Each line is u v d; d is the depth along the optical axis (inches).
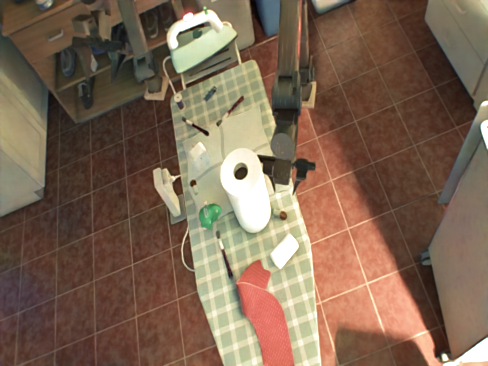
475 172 48.76
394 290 72.81
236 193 37.75
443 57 90.99
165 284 83.45
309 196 84.28
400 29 97.05
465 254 54.11
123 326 81.73
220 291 43.53
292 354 39.15
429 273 72.65
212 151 51.35
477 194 48.73
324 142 88.86
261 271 43.28
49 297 88.42
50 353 82.92
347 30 100.70
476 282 51.26
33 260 93.49
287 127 36.08
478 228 49.27
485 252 47.87
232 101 54.13
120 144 102.15
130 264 87.25
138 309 82.51
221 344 41.18
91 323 83.60
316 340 39.30
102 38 40.72
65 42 86.90
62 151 105.74
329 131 89.75
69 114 102.57
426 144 83.17
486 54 72.68
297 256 43.20
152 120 103.07
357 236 78.46
